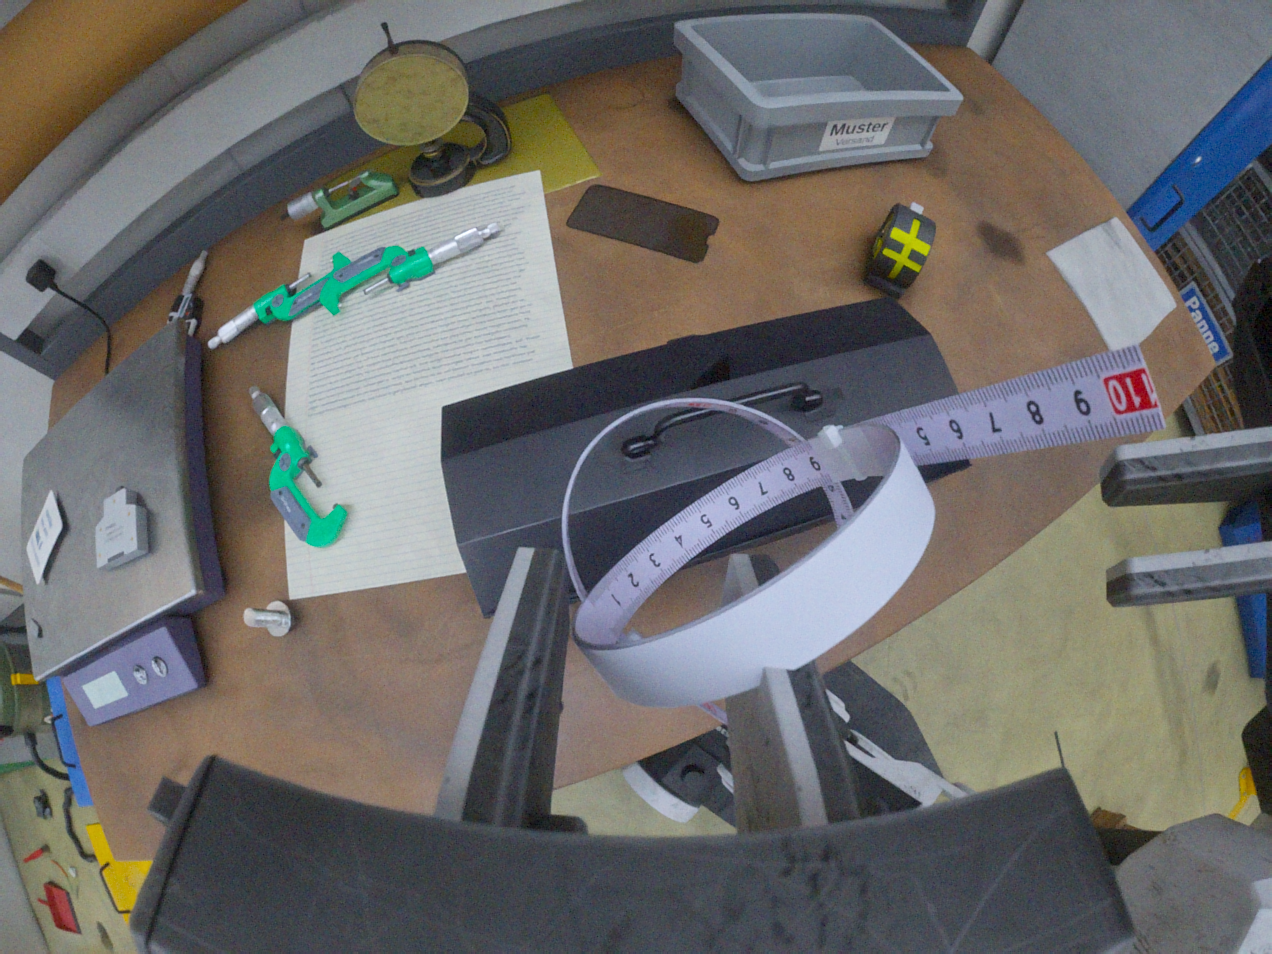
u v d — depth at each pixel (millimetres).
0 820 947
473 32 499
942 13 585
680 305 476
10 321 363
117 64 186
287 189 539
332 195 538
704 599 410
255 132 470
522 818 51
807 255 490
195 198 499
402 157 548
